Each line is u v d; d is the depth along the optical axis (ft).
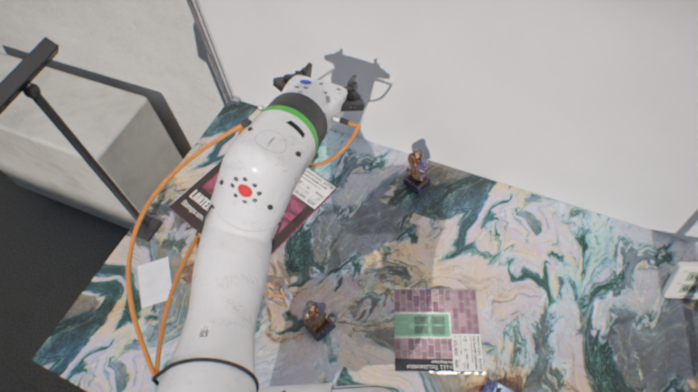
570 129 3.574
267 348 3.772
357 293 3.947
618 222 4.102
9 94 2.835
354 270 4.051
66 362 3.829
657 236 4.013
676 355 3.534
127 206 4.053
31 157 6.058
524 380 3.522
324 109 2.682
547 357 3.591
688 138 3.218
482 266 3.989
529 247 4.044
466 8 3.155
